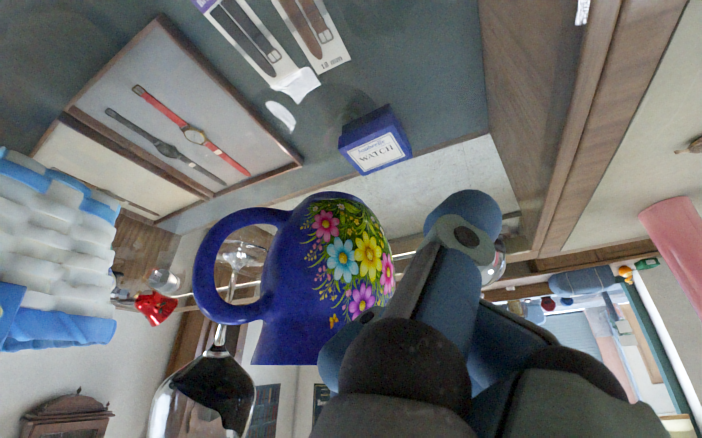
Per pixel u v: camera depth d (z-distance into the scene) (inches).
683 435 51.63
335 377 2.42
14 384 36.47
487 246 2.01
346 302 5.50
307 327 5.18
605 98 5.08
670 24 3.74
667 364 59.21
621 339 66.87
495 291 79.54
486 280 10.73
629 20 3.74
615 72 4.56
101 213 6.72
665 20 3.69
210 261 5.09
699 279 7.46
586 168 7.15
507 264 83.80
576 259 65.23
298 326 5.22
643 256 58.34
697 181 7.70
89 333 5.62
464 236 1.99
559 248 12.84
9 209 4.80
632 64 4.40
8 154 5.12
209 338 61.33
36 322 4.67
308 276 5.54
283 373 92.07
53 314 5.00
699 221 8.00
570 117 5.51
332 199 7.09
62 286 5.39
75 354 44.73
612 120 5.59
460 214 2.20
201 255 5.03
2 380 35.40
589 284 61.93
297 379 97.48
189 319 64.60
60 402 38.82
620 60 4.34
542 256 13.83
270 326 5.57
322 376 2.52
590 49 4.17
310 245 5.91
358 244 6.18
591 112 5.45
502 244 11.01
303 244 5.96
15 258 4.69
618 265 63.06
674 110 5.22
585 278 62.62
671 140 6.05
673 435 52.45
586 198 8.61
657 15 3.64
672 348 57.53
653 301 62.67
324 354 2.58
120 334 52.34
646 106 5.16
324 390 90.93
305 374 97.05
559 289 65.86
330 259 5.73
